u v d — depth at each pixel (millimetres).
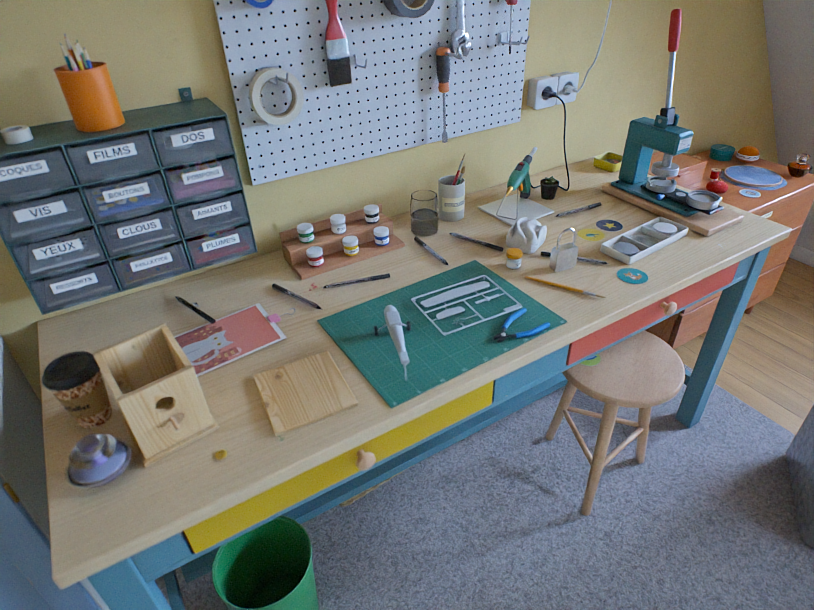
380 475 1477
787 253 2084
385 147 1370
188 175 1025
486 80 1432
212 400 942
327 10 1134
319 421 895
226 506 790
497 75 1443
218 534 848
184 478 809
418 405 918
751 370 2018
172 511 764
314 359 1010
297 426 880
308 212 1371
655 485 1625
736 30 1919
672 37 1329
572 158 1792
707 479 1637
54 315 1167
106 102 930
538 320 1096
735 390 1936
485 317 1109
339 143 1297
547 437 1772
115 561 729
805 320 2253
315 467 893
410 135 1391
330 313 1142
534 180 1685
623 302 1143
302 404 916
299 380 965
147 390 779
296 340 1071
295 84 1139
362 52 1218
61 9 926
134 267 1056
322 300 1182
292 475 833
